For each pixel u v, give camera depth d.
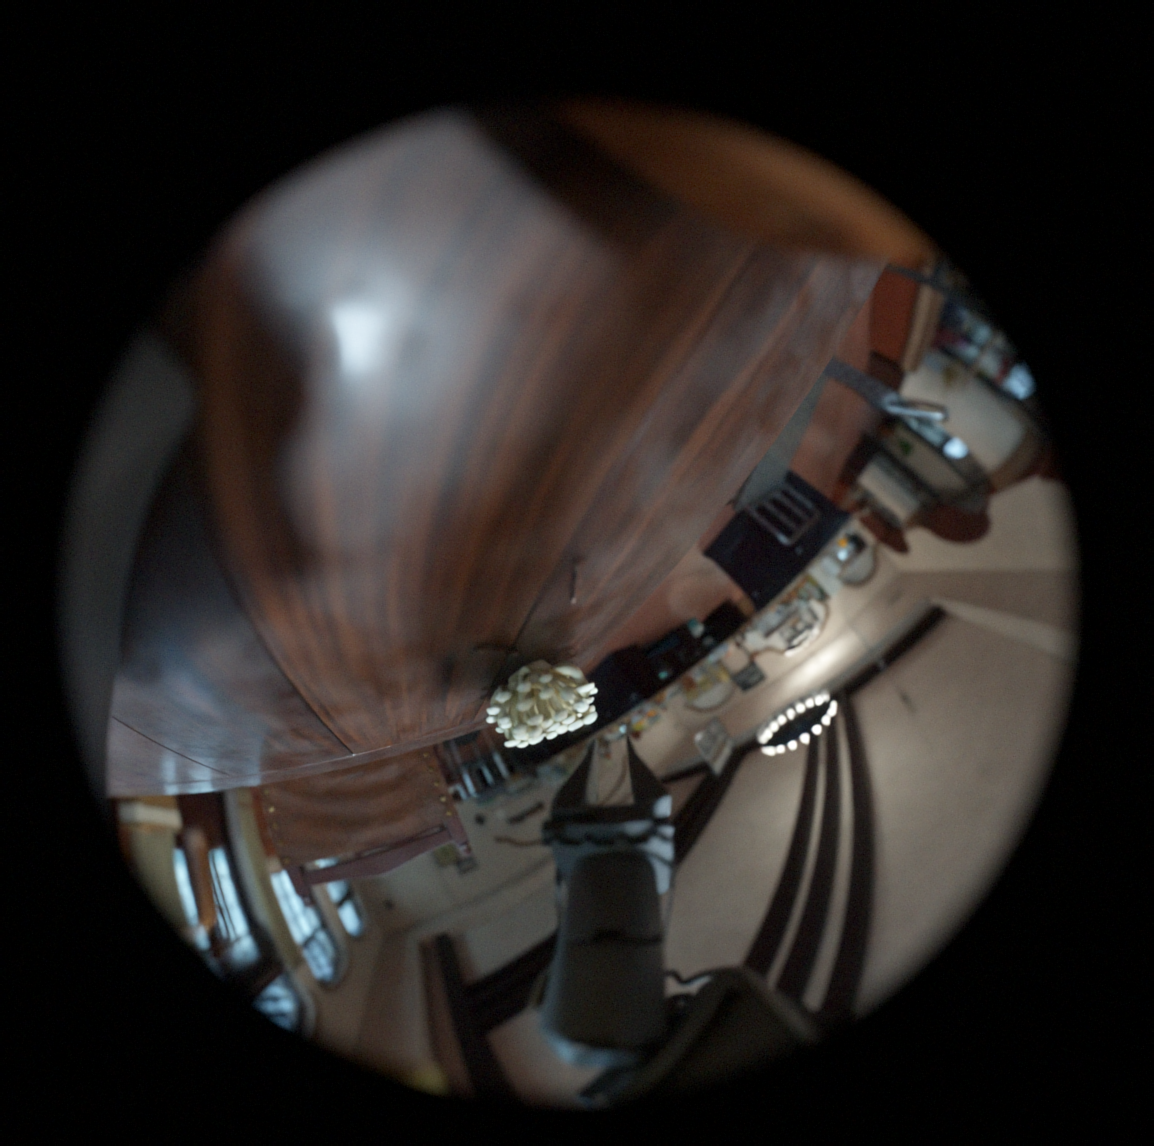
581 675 0.279
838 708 3.914
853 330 0.753
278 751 0.149
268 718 0.116
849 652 4.730
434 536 0.108
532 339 0.063
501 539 0.132
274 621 0.082
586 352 0.074
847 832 1.391
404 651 0.156
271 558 0.066
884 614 4.203
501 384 0.073
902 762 1.426
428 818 0.447
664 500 0.178
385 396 0.056
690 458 0.154
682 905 2.085
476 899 3.918
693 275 0.054
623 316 0.066
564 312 0.059
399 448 0.072
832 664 5.164
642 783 0.147
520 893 4.098
